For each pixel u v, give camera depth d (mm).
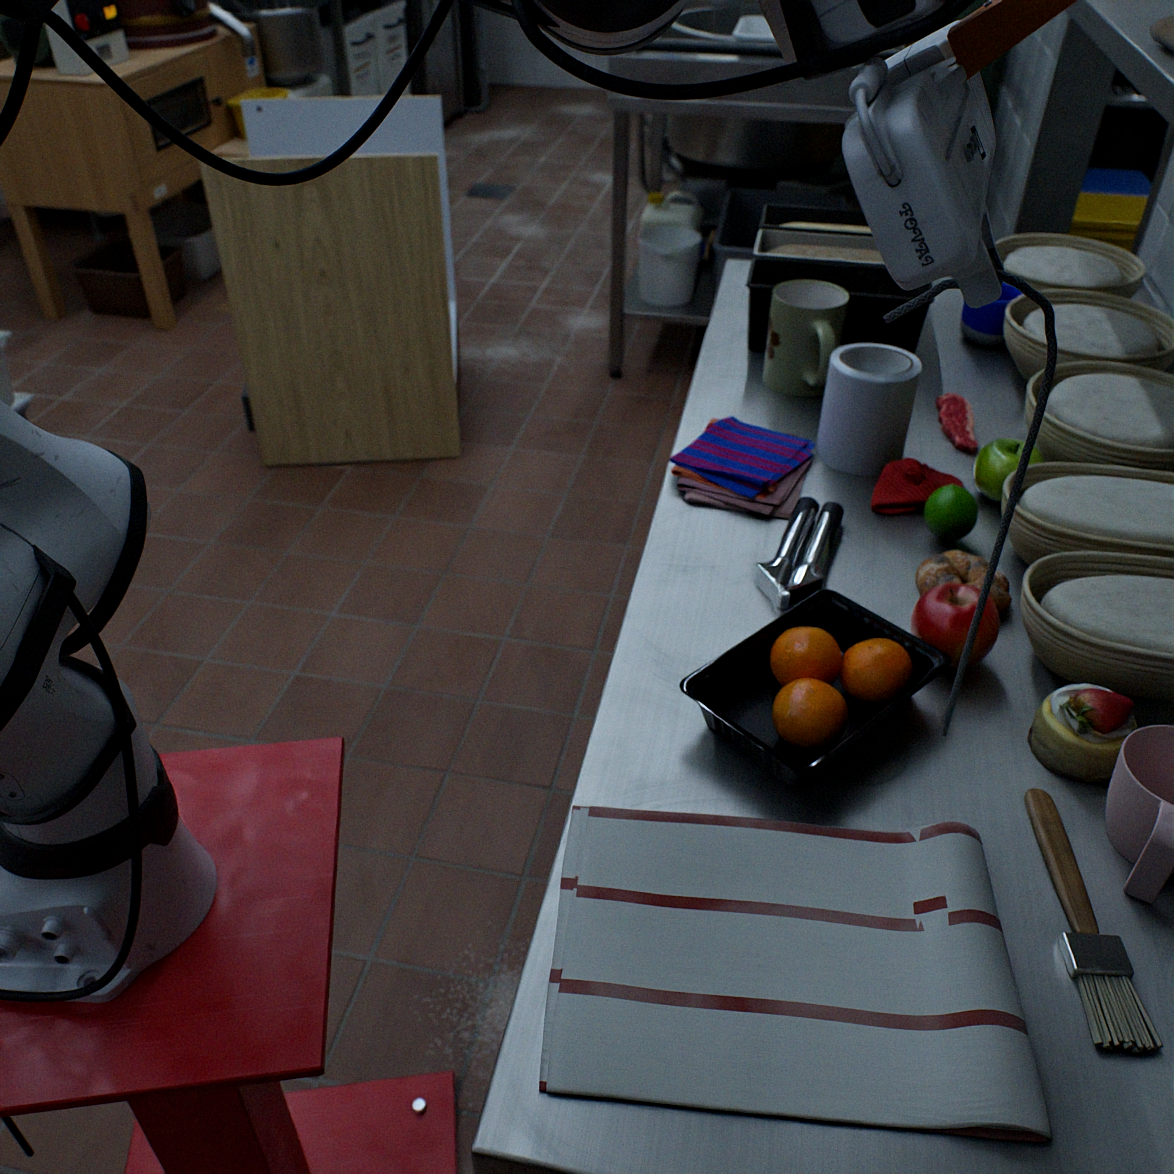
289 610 2412
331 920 861
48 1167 1437
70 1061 763
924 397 1375
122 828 761
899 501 1149
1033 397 1192
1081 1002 688
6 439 624
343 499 2790
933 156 437
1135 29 1028
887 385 1147
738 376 1420
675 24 3662
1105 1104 635
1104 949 707
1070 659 897
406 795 1972
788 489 1176
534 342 3589
